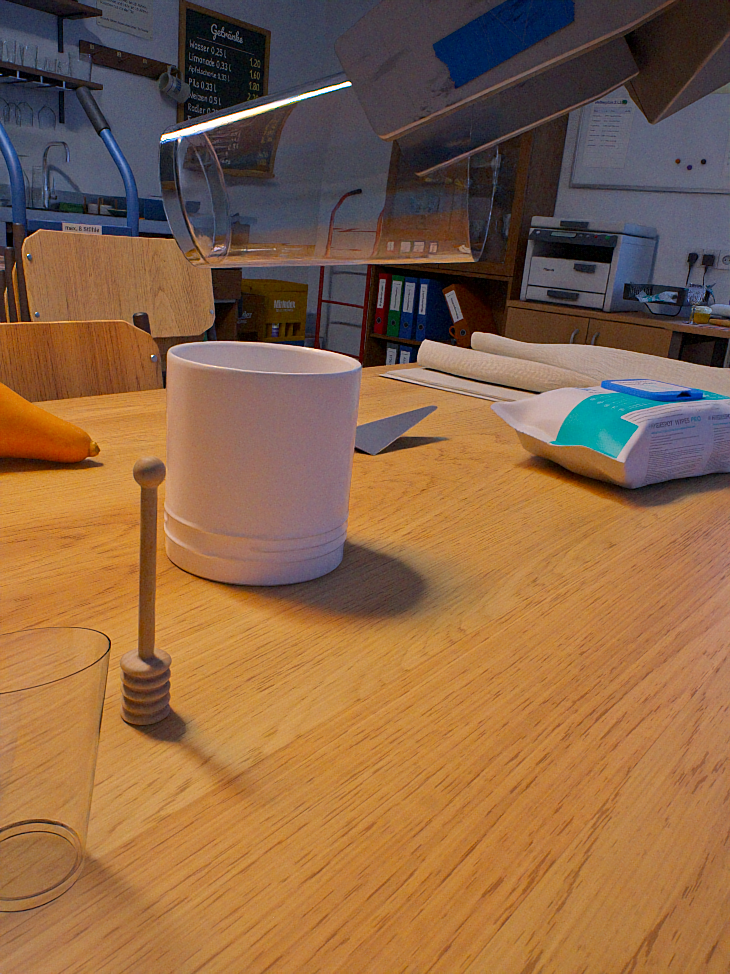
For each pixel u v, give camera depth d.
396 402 1.024
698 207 3.544
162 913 0.240
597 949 0.242
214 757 0.312
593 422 0.717
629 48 0.205
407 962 0.231
